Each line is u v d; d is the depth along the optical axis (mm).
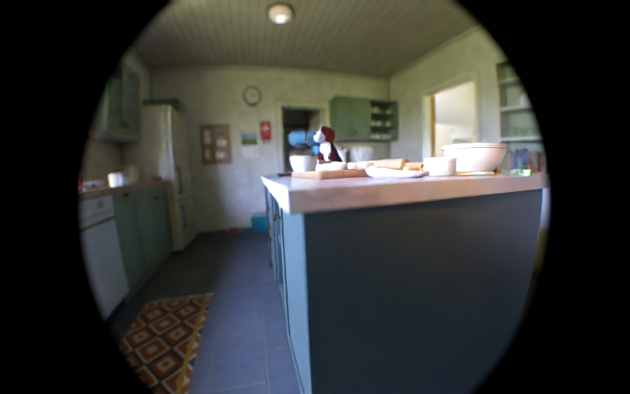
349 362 439
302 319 611
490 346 621
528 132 1855
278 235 1528
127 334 1156
